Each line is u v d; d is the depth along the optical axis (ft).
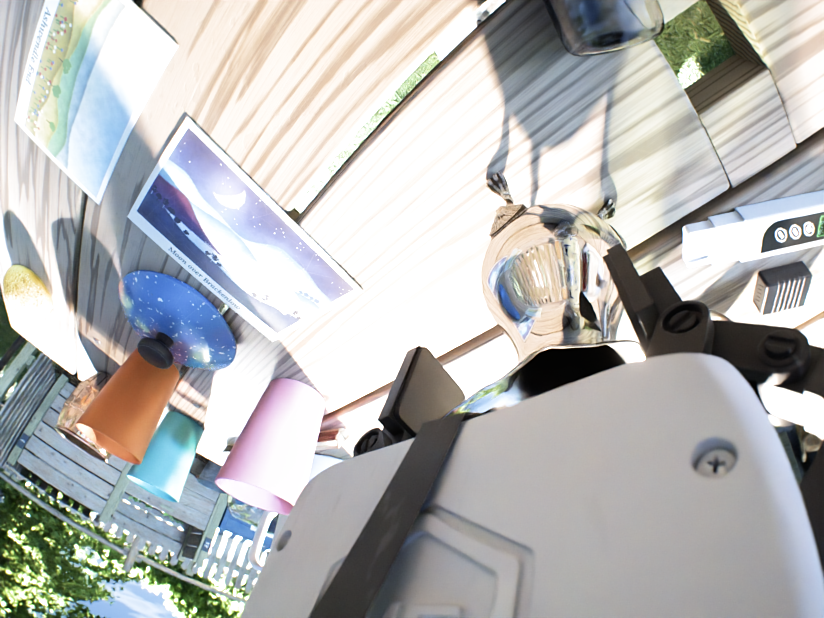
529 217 0.464
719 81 0.429
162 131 0.605
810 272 0.507
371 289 0.805
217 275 0.850
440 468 0.207
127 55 0.494
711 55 1.860
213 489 9.033
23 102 0.556
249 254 0.787
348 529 0.212
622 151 0.509
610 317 0.398
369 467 0.256
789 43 0.307
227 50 0.492
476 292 0.762
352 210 0.677
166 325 0.919
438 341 0.884
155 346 0.885
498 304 0.477
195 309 0.892
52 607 10.987
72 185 0.721
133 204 0.739
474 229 0.662
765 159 0.443
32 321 1.281
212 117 0.578
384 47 0.471
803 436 3.549
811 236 0.457
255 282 0.845
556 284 0.410
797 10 0.268
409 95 0.526
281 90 0.534
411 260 0.734
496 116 0.517
